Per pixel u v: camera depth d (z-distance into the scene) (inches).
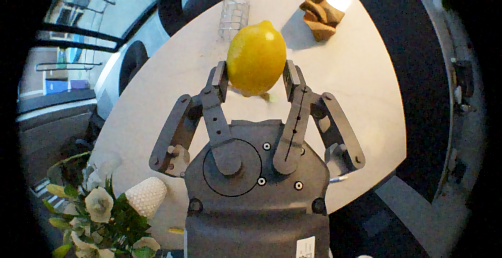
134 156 19.47
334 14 11.31
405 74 29.29
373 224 31.50
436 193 19.84
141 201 13.57
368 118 15.48
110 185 11.23
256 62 3.67
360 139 16.32
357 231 34.02
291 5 12.52
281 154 2.45
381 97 14.50
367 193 45.36
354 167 2.53
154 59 15.10
